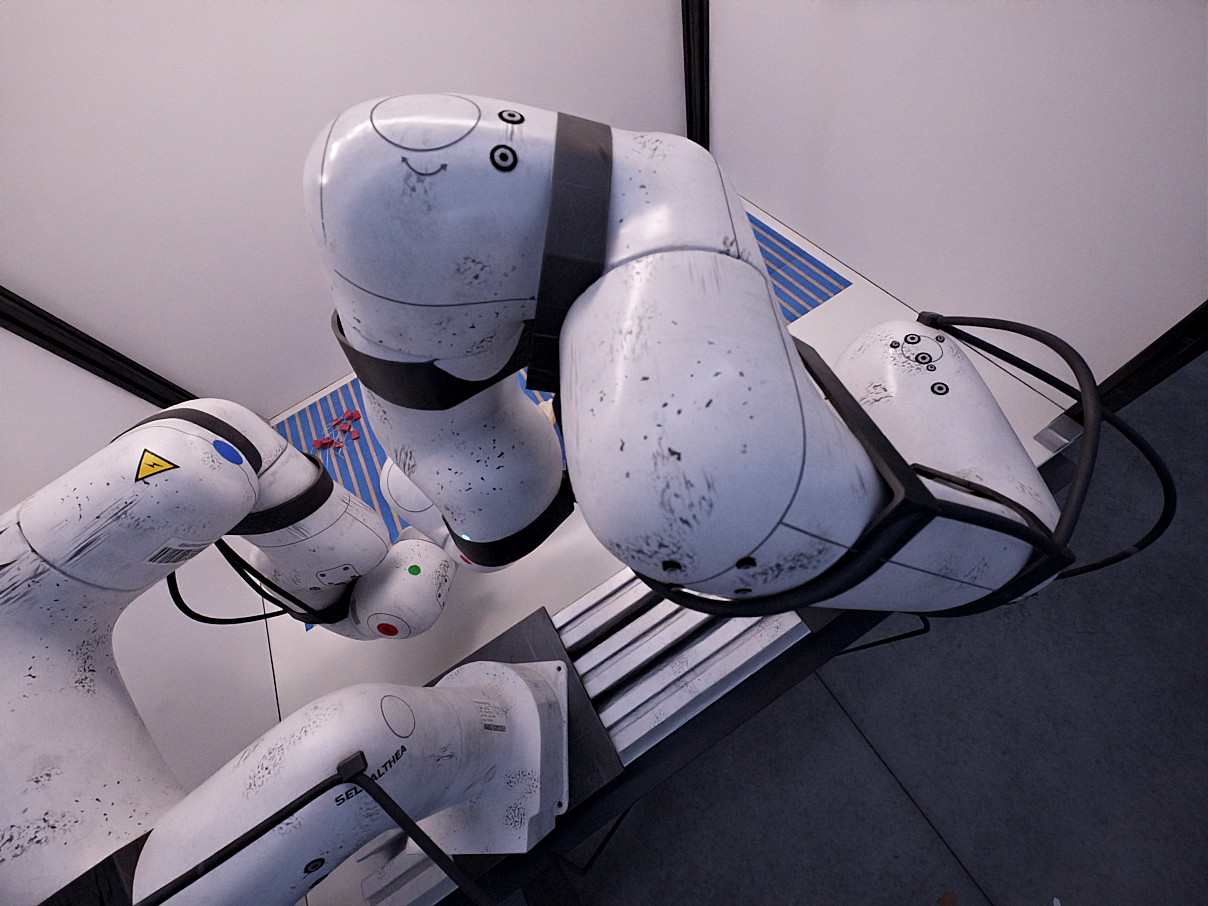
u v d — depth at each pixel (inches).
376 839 17.49
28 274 20.72
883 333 10.71
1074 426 20.06
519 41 23.91
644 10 25.85
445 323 6.34
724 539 4.35
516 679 16.21
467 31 22.54
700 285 4.92
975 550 5.88
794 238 30.20
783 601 5.08
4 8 15.78
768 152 28.64
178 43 18.24
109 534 9.81
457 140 5.26
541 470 9.49
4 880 8.04
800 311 27.22
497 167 5.33
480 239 5.54
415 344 6.62
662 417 4.31
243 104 20.38
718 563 4.58
